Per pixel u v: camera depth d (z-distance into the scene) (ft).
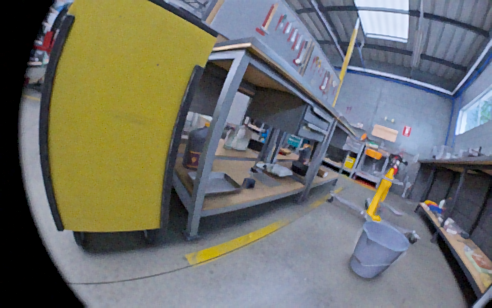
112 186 0.915
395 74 12.338
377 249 1.957
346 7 8.374
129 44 0.780
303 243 2.820
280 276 1.824
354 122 13.931
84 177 0.673
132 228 1.100
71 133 0.550
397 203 8.054
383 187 4.514
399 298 1.415
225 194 2.603
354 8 8.052
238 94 9.505
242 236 2.477
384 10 6.944
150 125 1.144
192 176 2.611
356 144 11.593
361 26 9.866
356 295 1.590
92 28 0.473
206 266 1.552
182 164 2.898
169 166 1.350
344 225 4.039
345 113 14.518
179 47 1.125
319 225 3.721
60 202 0.423
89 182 0.716
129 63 0.839
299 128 3.358
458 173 5.590
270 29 4.001
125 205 1.034
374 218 4.317
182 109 1.316
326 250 2.744
